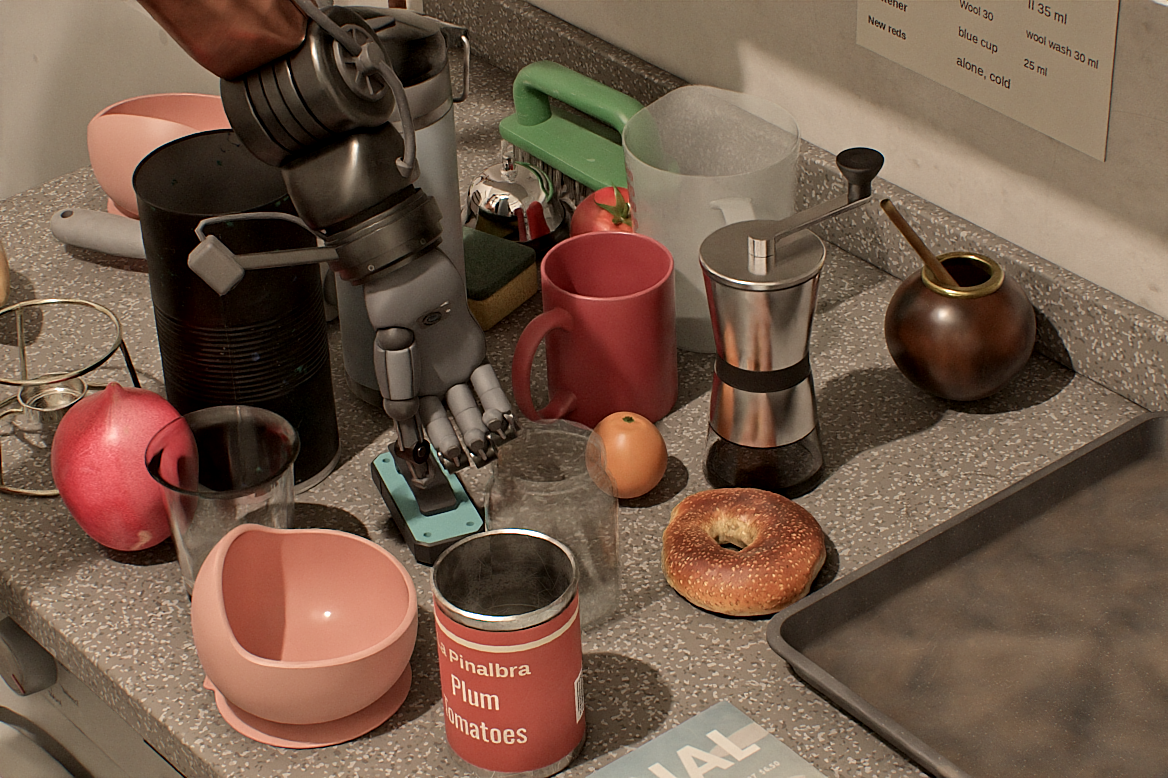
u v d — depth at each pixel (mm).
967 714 1436
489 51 2083
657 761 1411
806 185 1841
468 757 1410
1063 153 1660
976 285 1700
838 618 1495
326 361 1617
